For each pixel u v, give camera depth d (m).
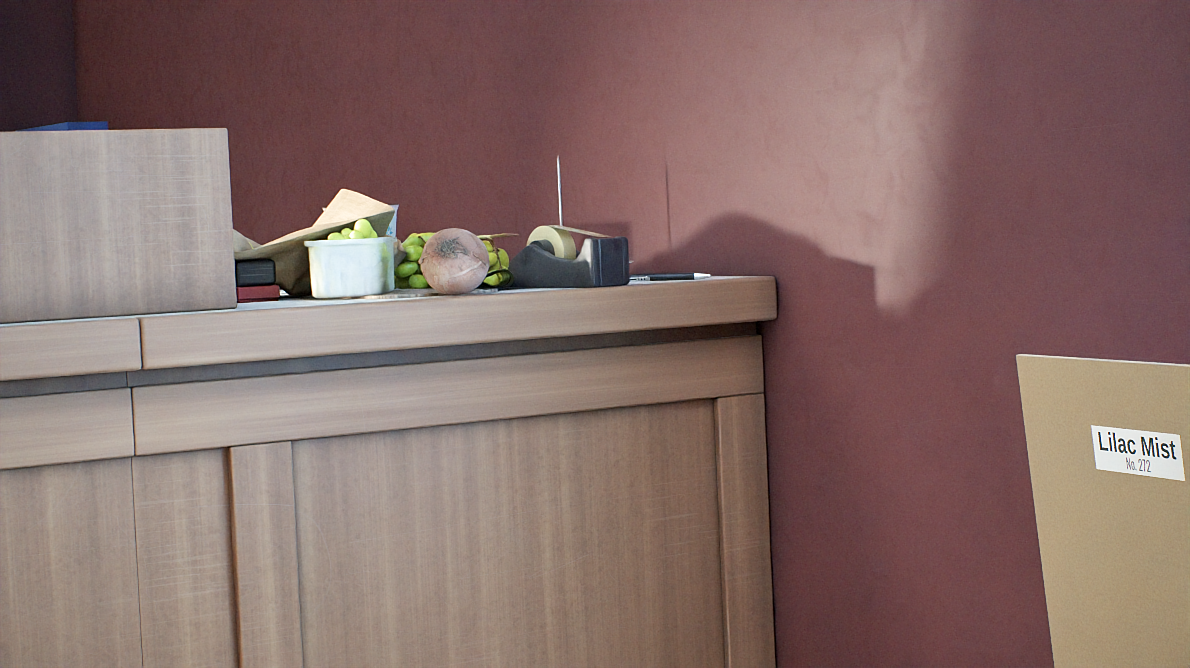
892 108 2.537
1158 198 2.224
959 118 2.449
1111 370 1.777
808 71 2.654
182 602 2.361
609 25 2.986
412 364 2.492
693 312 2.657
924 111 2.494
